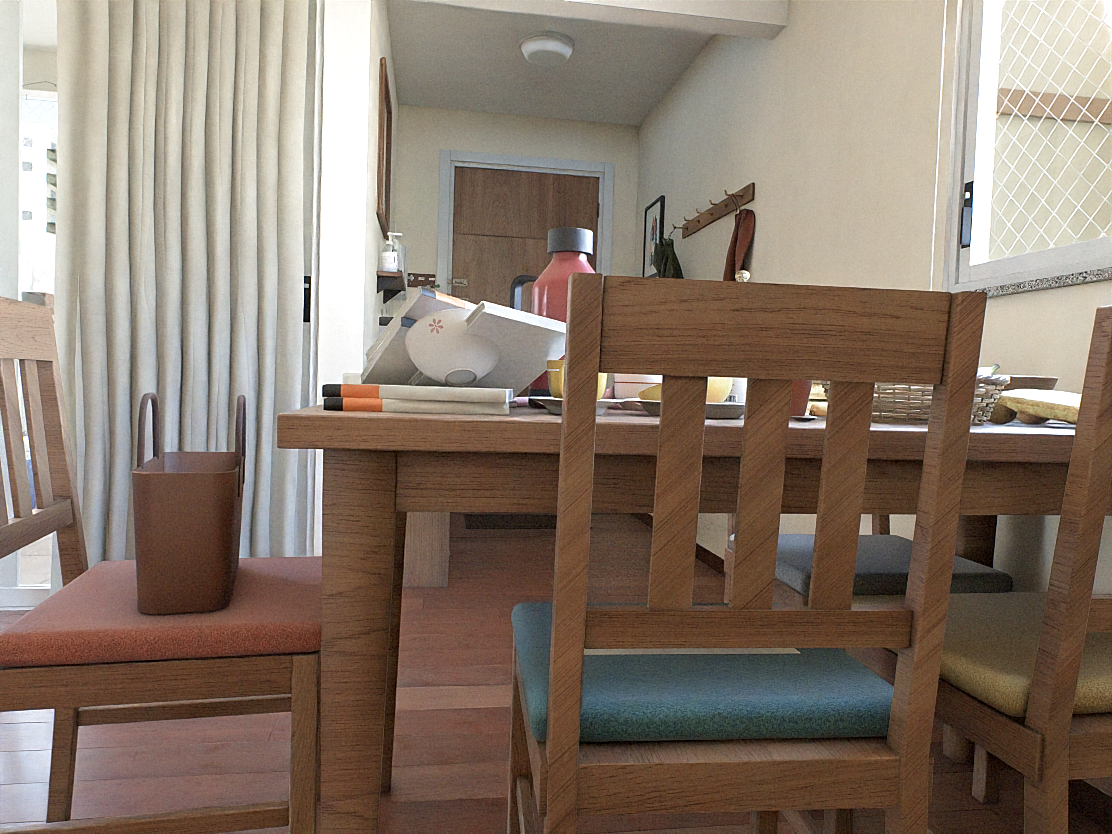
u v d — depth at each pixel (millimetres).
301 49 2588
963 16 1945
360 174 2680
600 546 3905
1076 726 925
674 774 805
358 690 843
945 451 777
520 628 1096
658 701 849
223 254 2572
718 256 3532
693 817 1462
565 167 4883
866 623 811
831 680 924
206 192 2568
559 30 3662
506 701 1967
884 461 936
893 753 840
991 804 1544
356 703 843
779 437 774
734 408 1004
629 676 916
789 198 2842
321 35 2651
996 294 1755
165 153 2521
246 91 2555
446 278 4797
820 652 1022
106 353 2538
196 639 1039
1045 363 1641
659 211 4420
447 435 803
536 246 4888
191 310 2556
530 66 4088
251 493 2635
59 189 2500
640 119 4842
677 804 807
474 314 932
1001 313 1771
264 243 2585
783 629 802
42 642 995
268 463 2631
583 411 733
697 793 808
